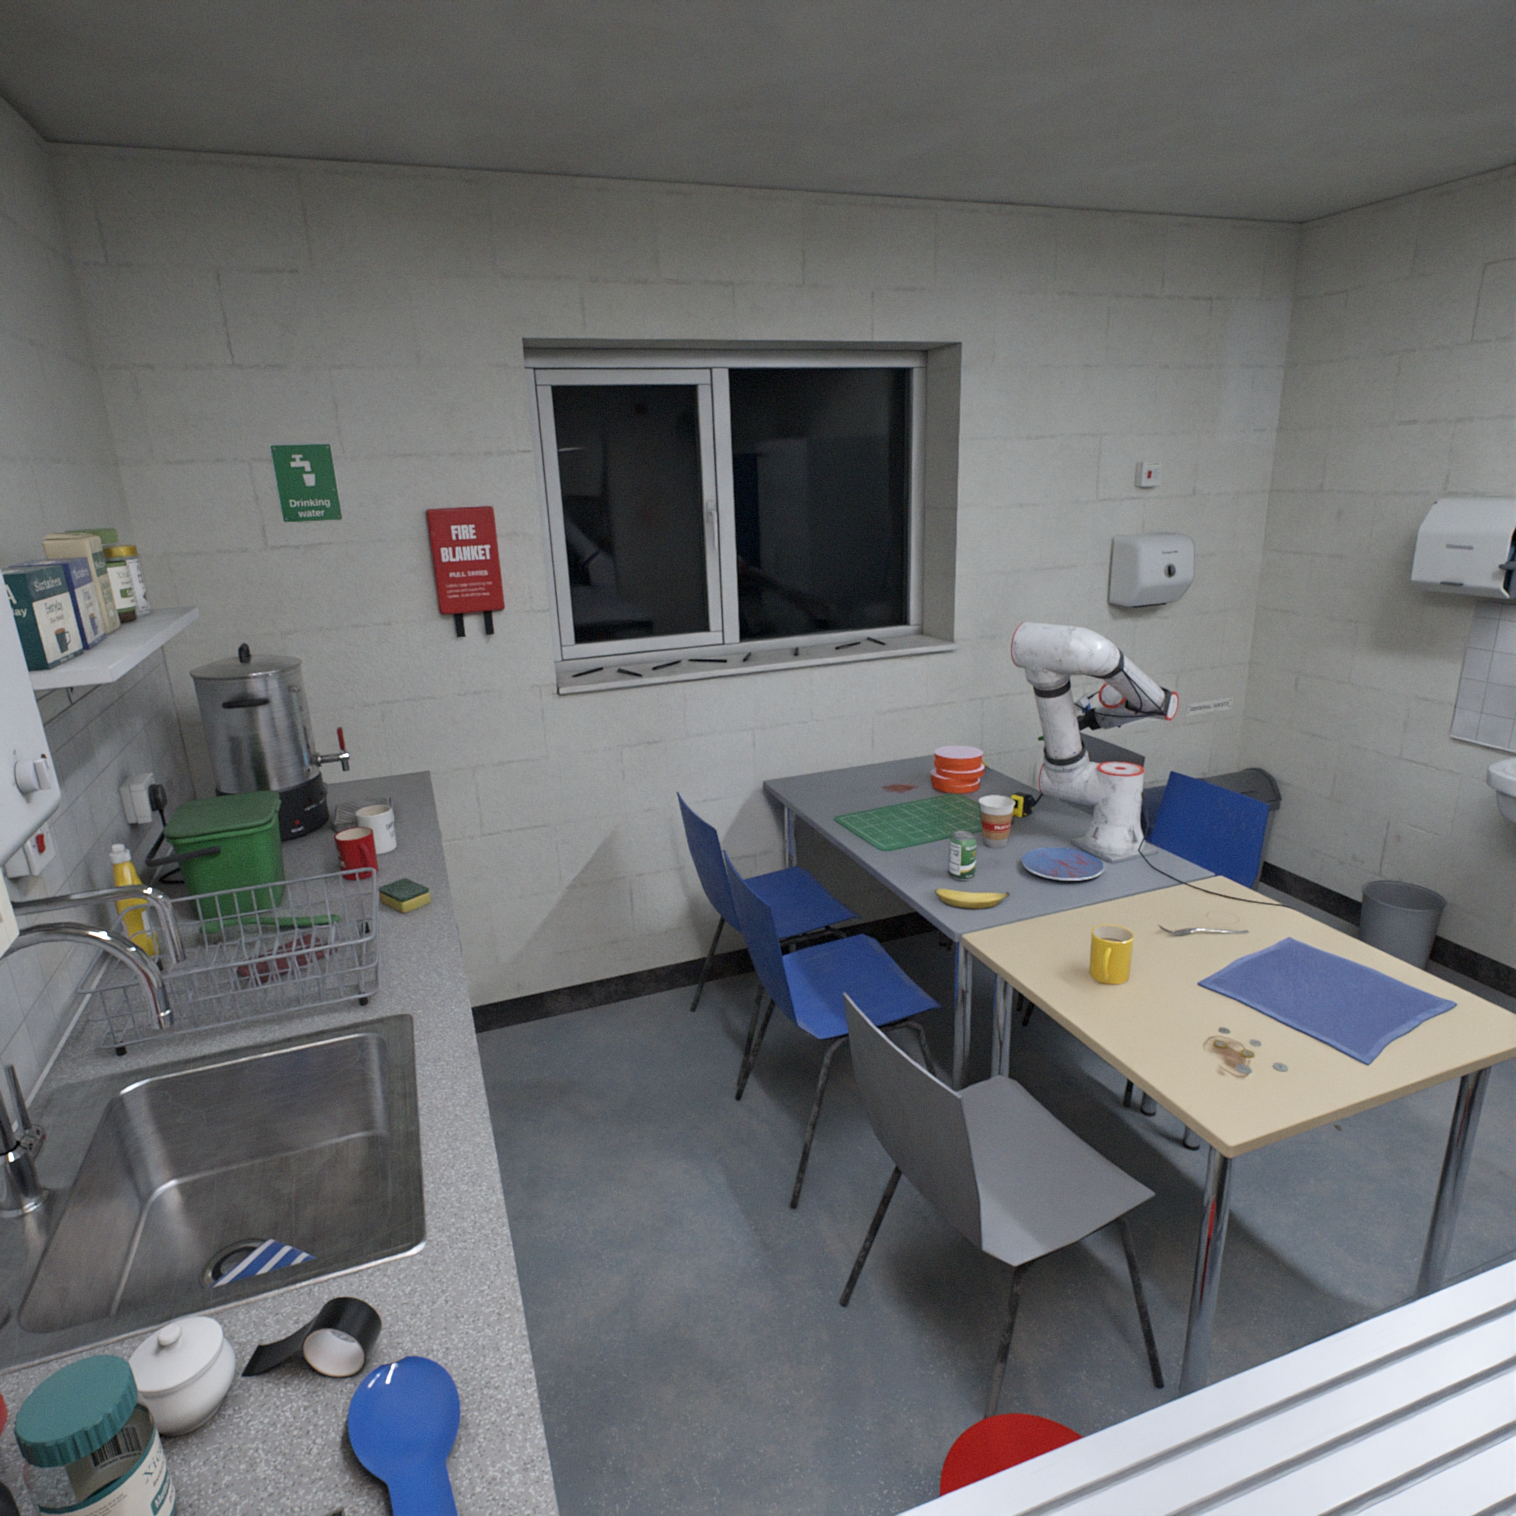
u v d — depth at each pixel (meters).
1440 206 2.980
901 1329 2.001
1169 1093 1.571
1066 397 3.266
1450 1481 0.832
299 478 2.512
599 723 2.985
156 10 1.583
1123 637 3.629
